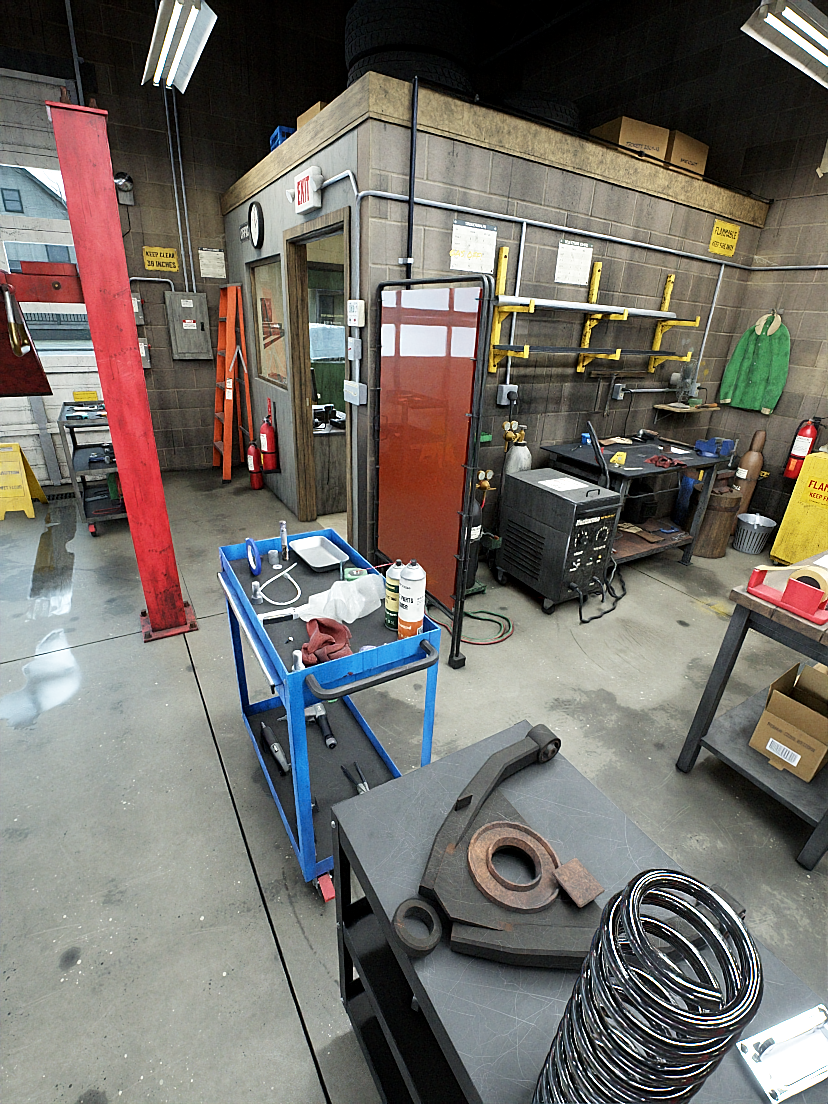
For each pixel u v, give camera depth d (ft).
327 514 14.779
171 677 7.951
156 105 13.803
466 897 2.344
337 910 3.332
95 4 12.347
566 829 2.851
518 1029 1.999
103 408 13.310
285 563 5.709
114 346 7.011
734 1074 1.876
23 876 5.007
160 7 7.870
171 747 6.673
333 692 3.625
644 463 10.655
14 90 12.171
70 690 7.545
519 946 2.158
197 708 7.362
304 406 12.878
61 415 12.271
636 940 1.134
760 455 13.828
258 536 13.119
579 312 10.950
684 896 2.521
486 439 9.920
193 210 15.243
